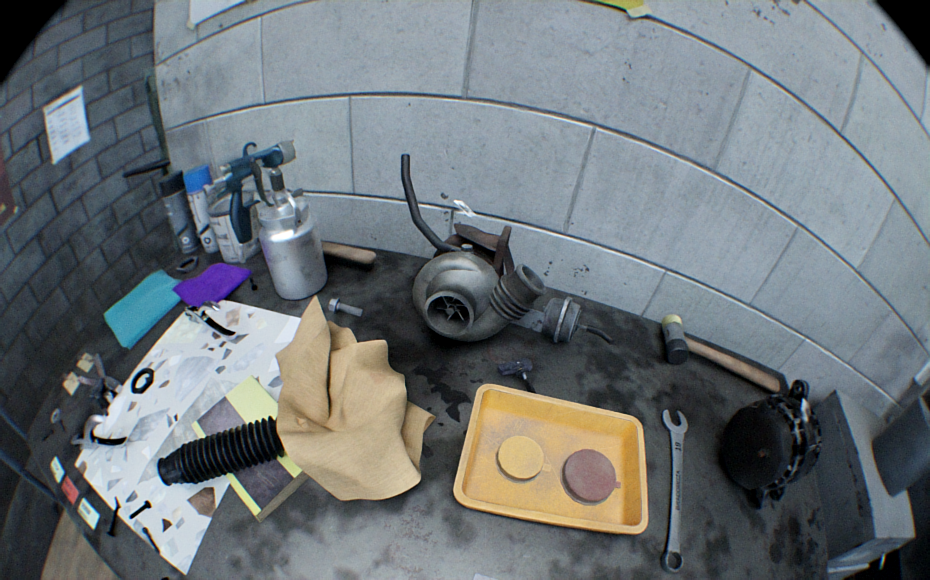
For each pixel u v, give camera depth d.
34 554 0.537
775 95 0.229
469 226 0.499
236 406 0.367
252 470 0.324
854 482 0.380
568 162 0.446
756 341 0.565
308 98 0.424
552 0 0.249
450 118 0.431
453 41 0.328
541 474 0.380
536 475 0.377
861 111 0.139
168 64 0.310
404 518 0.337
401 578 0.298
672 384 0.497
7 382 0.630
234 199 0.344
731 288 0.507
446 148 0.473
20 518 0.582
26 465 0.782
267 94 0.412
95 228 1.129
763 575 0.304
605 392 0.471
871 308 0.369
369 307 0.525
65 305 1.062
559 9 0.259
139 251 1.600
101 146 0.867
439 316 0.445
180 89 0.373
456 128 0.443
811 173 0.285
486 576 0.308
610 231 0.514
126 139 1.039
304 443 0.295
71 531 0.637
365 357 0.405
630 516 0.340
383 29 0.318
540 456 0.379
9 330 0.607
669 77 0.291
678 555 0.321
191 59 0.318
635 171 0.423
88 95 0.512
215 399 0.388
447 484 0.366
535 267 0.611
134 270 1.611
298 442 0.294
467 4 0.276
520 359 0.477
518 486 0.369
